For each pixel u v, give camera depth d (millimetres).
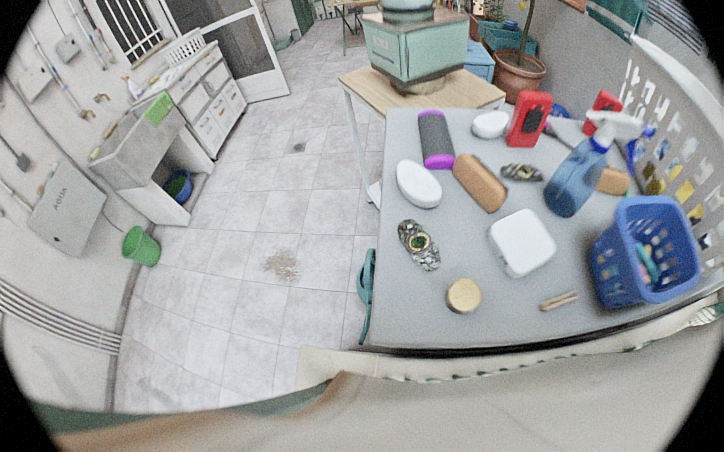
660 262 220
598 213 330
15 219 463
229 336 1225
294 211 1614
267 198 1712
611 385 138
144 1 1140
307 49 3170
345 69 2573
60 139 794
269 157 1944
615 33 632
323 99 2277
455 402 237
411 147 470
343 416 202
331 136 1949
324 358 539
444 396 301
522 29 1842
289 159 1887
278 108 2338
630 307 233
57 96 678
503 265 321
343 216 1536
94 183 1140
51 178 718
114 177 1164
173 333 1256
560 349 444
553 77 1546
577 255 304
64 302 808
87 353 890
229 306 1324
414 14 505
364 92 766
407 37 522
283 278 1376
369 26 599
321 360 537
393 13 517
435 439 113
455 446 101
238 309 1308
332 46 3070
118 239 1387
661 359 125
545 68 1529
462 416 148
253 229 1591
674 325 319
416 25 507
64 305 802
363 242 1424
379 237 382
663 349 180
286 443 87
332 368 524
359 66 2566
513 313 287
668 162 226
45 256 704
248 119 2343
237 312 1299
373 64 733
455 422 137
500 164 419
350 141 1882
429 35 541
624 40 584
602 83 963
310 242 1475
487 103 673
